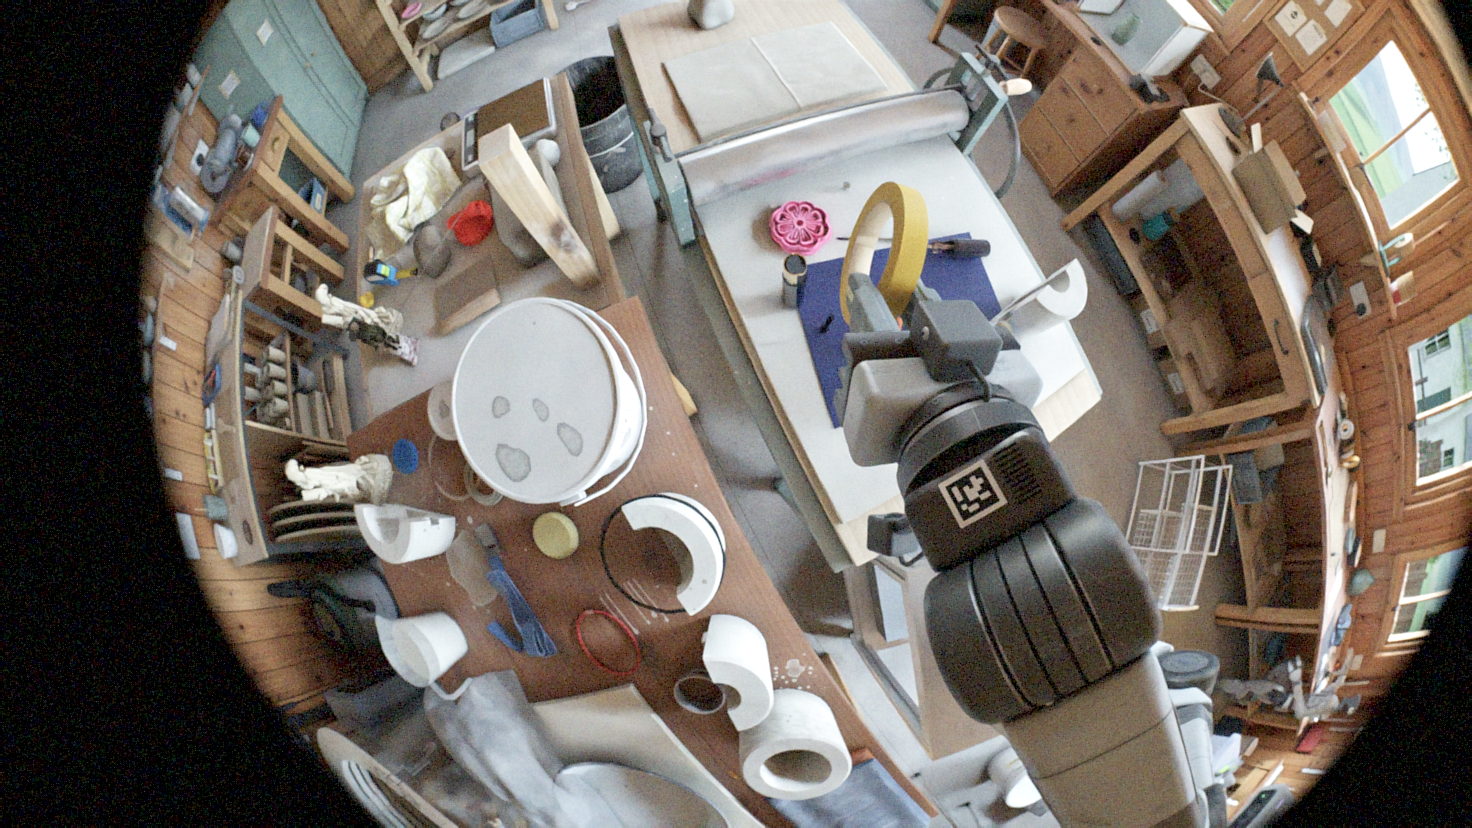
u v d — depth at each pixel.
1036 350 0.699
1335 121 0.765
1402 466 0.526
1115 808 0.054
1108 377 1.711
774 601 0.540
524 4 1.800
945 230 0.741
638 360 0.620
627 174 1.547
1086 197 2.031
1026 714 0.097
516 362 0.413
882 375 0.196
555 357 0.425
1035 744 0.085
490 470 0.369
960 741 0.535
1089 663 0.087
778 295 0.654
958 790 0.983
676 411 0.607
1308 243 1.018
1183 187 1.471
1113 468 1.578
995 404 0.171
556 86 0.858
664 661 0.476
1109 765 0.067
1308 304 0.942
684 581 0.467
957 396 0.182
